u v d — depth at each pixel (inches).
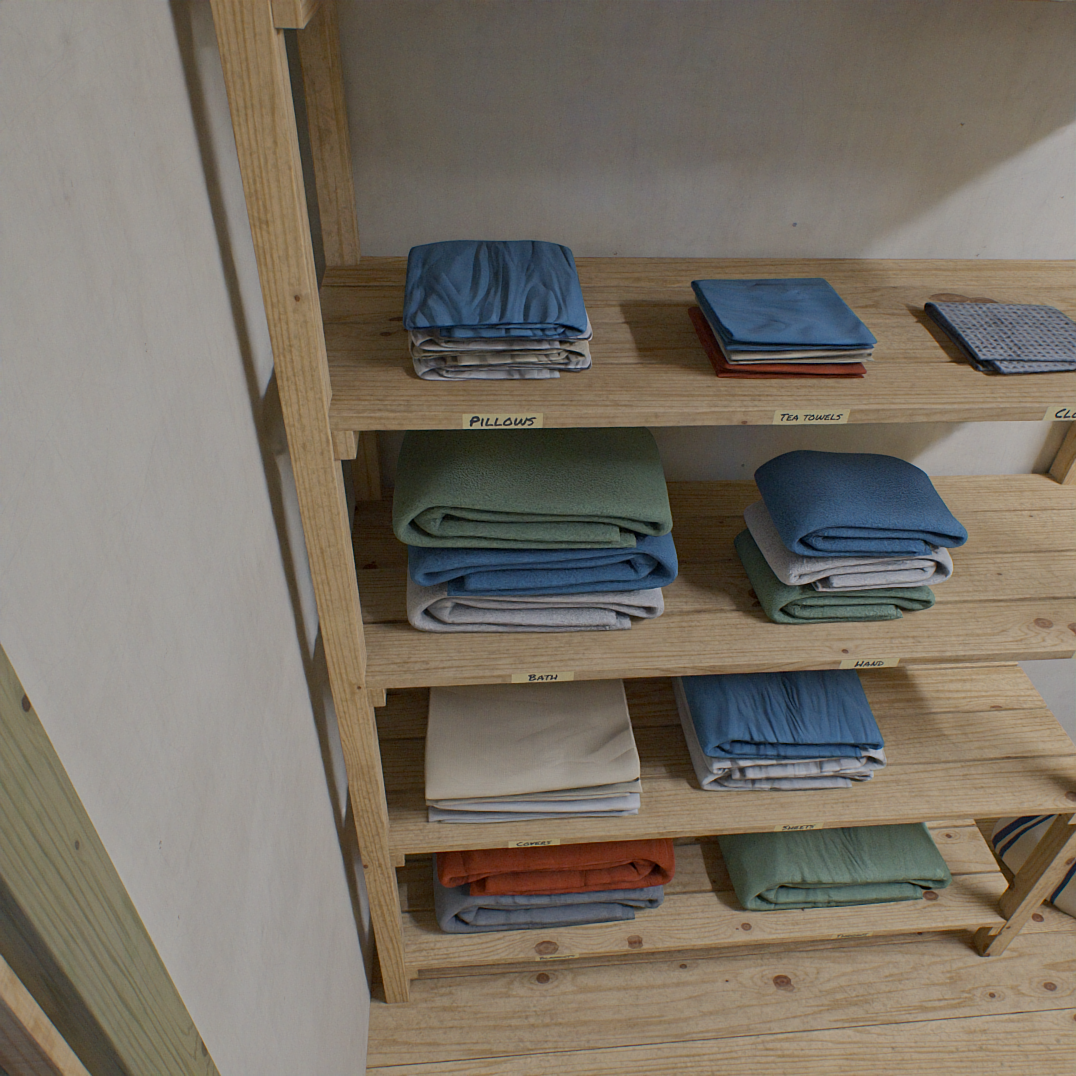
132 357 20.18
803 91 40.71
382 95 39.17
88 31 18.23
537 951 59.03
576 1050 59.39
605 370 34.83
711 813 51.70
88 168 18.05
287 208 26.63
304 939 38.49
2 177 14.62
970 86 41.26
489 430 42.32
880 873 60.90
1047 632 44.53
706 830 50.96
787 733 50.77
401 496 39.21
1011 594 46.74
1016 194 44.78
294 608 38.24
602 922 60.64
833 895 61.65
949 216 45.19
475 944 59.24
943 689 60.19
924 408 33.58
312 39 36.05
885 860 61.74
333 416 31.40
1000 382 35.40
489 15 37.60
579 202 42.98
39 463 15.63
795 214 44.37
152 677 20.91
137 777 19.80
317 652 43.75
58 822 15.48
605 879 57.59
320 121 38.03
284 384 30.34
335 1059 45.89
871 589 43.73
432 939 59.38
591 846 56.93
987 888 64.01
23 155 15.35
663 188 42.93
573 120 40.57
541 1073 58.08
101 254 18.59
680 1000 62.11
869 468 44.36
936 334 38.76
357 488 50.38
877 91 41.01
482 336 32.55
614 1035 60.10
